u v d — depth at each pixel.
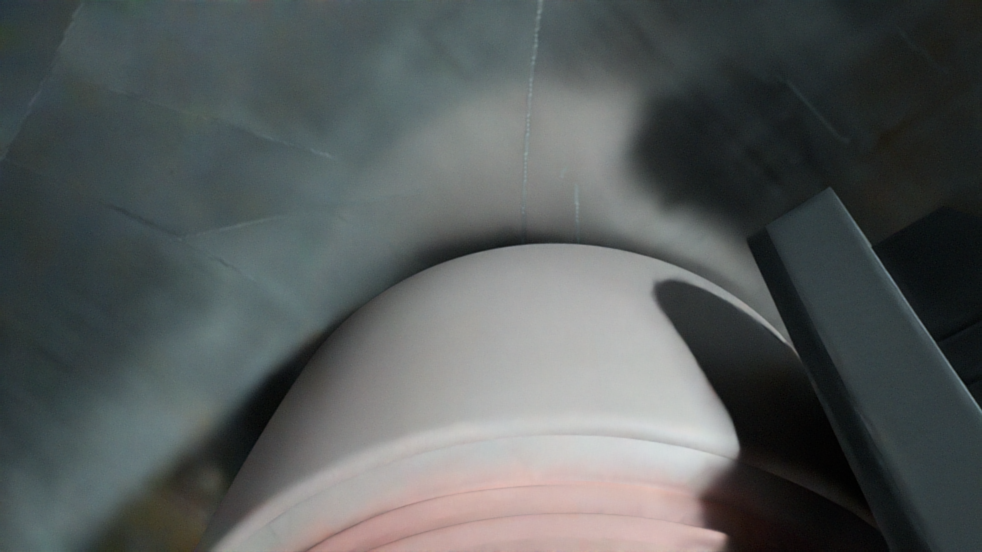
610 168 0.089
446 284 0.084
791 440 0.064
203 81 0.087
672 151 0.088
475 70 0.085
